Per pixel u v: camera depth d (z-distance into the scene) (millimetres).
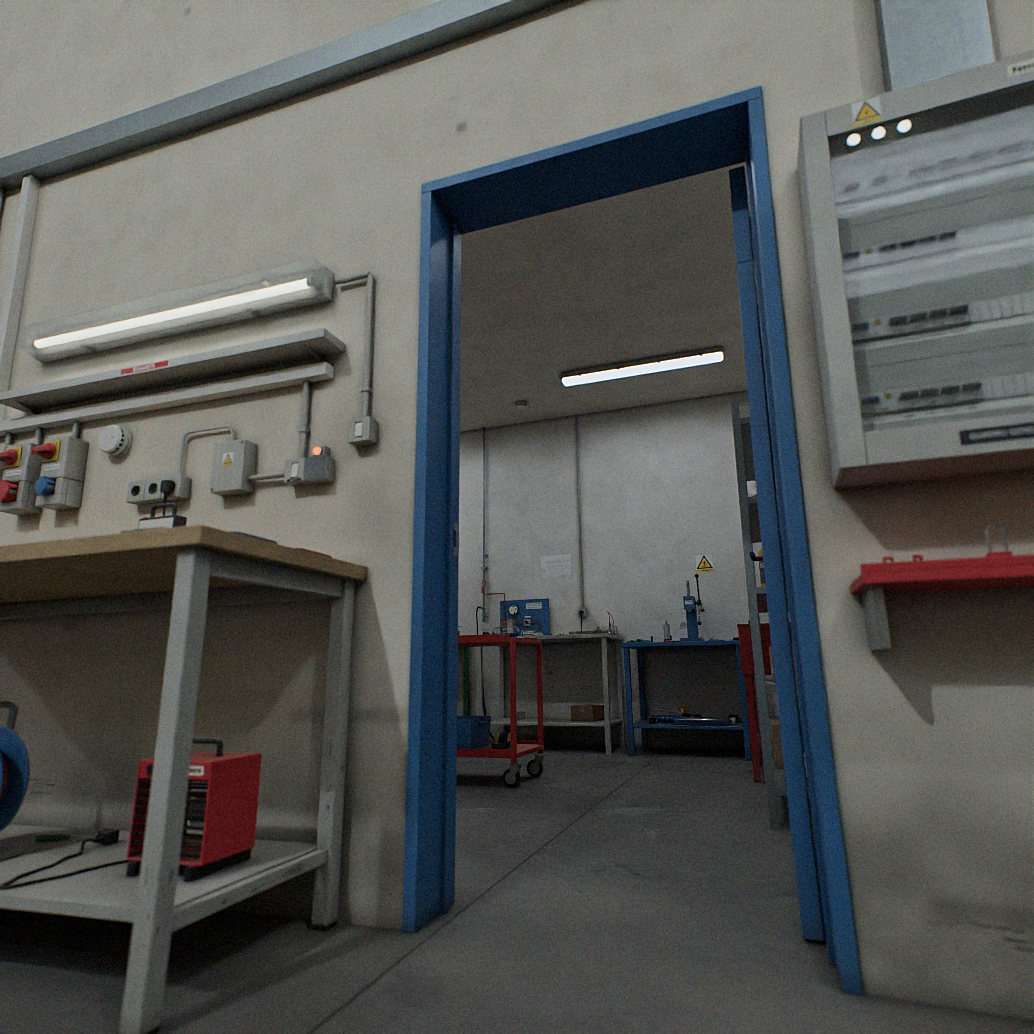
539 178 2036
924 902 1311
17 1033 1227
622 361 5278
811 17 1781
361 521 1930
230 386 2158
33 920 1791
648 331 4823
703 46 1873
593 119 1947
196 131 2534
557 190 2087
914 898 1317
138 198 2567
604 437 6228
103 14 2880
